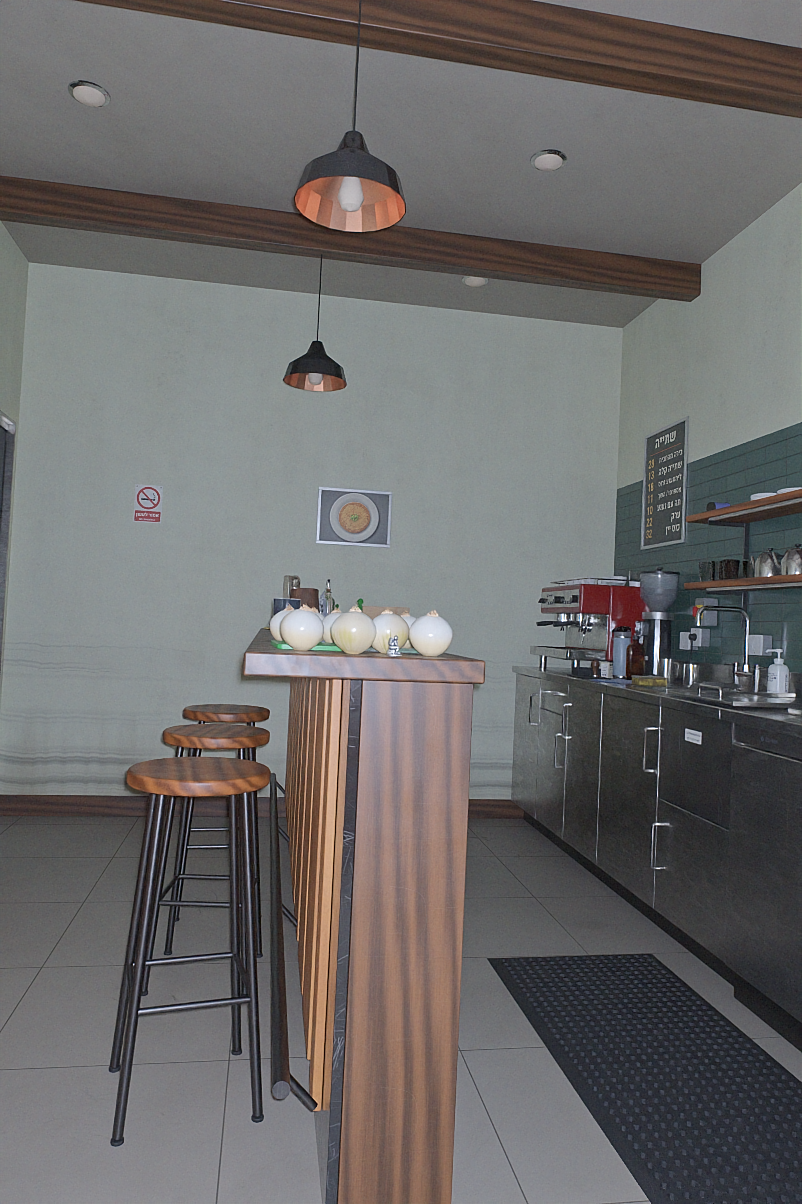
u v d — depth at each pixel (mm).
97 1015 2304
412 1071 1571
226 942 2858
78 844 3958
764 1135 1868
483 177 3475
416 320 4905
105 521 4577
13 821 4324
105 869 3597
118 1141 1750
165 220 3747
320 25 2404
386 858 1574
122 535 4590
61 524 4538
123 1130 1760
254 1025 1868
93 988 2466
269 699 4700
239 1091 1968
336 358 4818
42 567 4515
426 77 2856
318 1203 1603
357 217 2354
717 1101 1996
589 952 2916
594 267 4090
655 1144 1817
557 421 5035
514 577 4963
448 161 3367
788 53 2619
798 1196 1674
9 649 4475
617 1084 2051
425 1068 1576
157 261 4458
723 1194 1664
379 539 4827
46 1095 1916
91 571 4557
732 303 3882
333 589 4778
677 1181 1698
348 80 2890
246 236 3806
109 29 2691
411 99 2979
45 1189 1607
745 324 3764
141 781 1844
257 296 4751
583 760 3831
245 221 3808
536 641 4975
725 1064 2171
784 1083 2091
